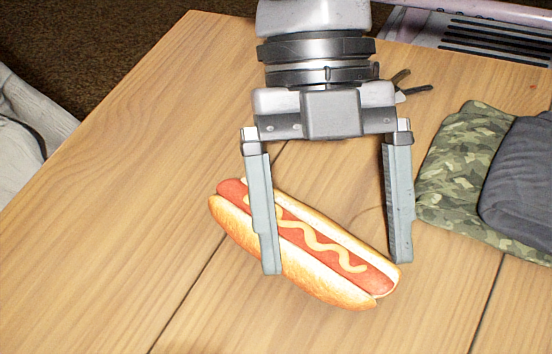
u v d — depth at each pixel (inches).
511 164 20.42
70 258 20.74
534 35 54.49
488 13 29.70
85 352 18.56
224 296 19.57
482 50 53.53
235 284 19.83
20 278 20.33
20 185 36.00
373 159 22.76
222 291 19.69
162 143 23.80
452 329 18.43
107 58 71.43
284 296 19.47
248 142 17.26
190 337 18.74
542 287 19.12
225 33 27.82
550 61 52.28
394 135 17.43
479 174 21.11
